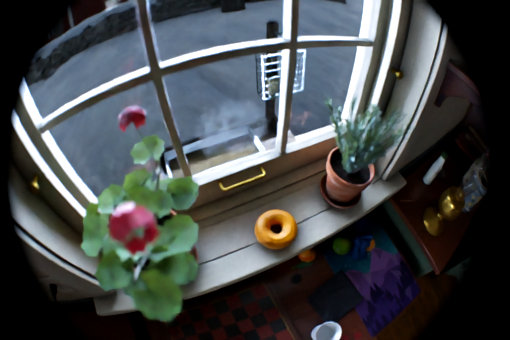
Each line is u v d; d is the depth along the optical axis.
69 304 0.418
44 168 0.239
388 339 0.850
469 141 0.861
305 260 0.604
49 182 0.252
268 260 0.492
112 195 0.392
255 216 0.568
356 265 0.608
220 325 0.501
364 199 0.585
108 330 0.408
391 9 0.331
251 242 0.523
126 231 0.171
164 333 0.471
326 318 0.508
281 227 0.546
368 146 0.415
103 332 0.398
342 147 0.498
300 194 0.607
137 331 0.471
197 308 0.534
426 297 0.974
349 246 0.608
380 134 0.413
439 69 0.310
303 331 0.490
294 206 0.583
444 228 0.561
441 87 0.405
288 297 0.566
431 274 1.084
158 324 0.498
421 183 0.703
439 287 0.987
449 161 0.774
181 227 0.293
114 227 0.173
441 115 0.591
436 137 0.760
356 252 0.624
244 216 0.569
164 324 0.490
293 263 0.636
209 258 0.497
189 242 0.277
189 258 0.314
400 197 0.672
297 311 0.534
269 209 0.580
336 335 0.431
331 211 0.568
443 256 0.492
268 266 0.484
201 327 0.489
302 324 0.505
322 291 0.565
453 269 0.965
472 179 0.524
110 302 0.396
